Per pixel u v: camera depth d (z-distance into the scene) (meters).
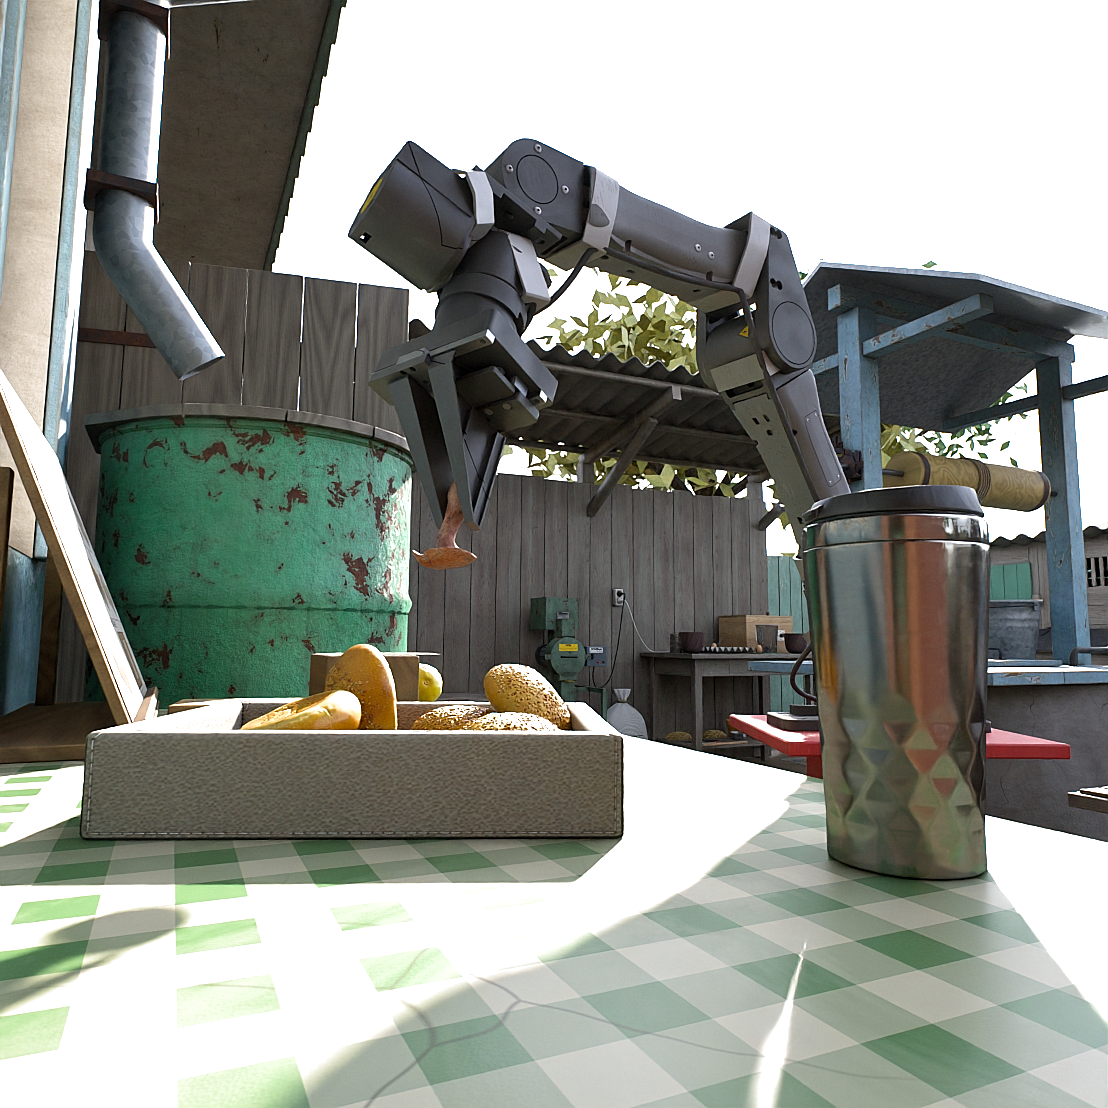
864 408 2.770
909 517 0.334
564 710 0.511
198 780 0.381
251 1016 0.204
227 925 0.268
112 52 1.349
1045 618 5.859
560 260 0.617
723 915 0.282
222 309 2.215
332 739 0.386
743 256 0.653
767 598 5.863
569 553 5.203
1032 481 3.071
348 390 2.282
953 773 0.328
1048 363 3.308
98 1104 0.165
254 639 1.207
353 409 2.289
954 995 0.220
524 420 0.510
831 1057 0.187
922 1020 0.205
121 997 0.214
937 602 0.330
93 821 0.377
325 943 0.253
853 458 2.750
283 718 0.447
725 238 0.659
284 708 0.487
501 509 5.028
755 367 0.671
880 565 0.336
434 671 1.112
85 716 0.824
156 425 1.235
